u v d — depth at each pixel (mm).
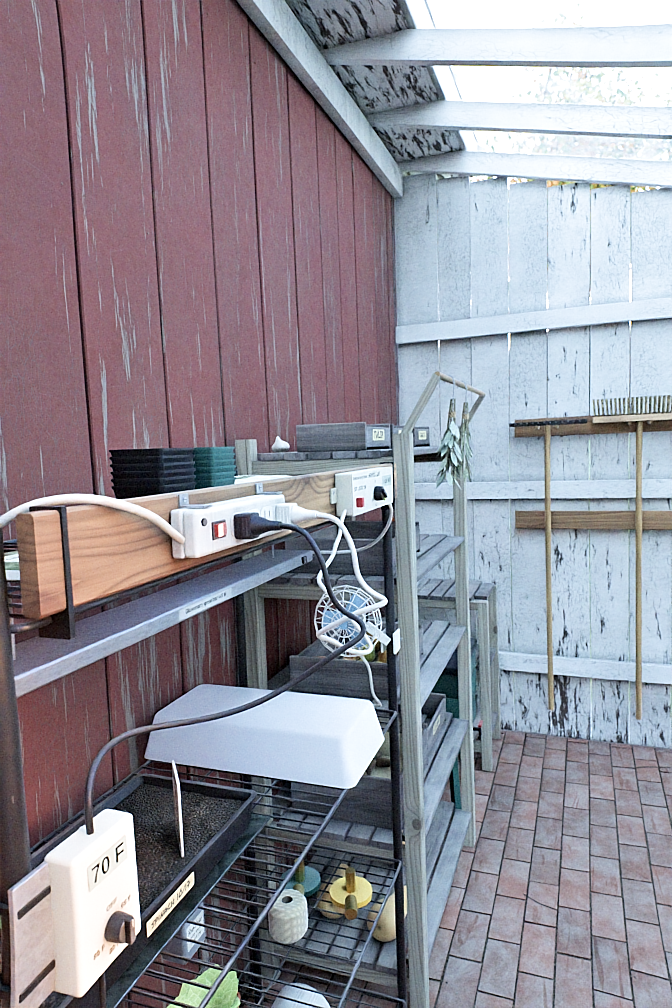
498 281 3274
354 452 1663
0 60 1109
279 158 2129
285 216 2169
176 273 1583
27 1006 532
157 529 666
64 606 548
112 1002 779
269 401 2042
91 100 1310
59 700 1222
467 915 2150
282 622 2124
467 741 2480
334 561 1773
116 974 803
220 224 1780
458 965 1943
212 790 1159
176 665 1572
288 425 2173
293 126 2231
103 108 1343
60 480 1227
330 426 1719
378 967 1778
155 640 1495
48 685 1197
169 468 975
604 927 2073
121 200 1396
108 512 598
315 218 2409
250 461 1766
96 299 1322
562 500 3270
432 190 3343
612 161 3023
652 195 3018
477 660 3203
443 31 2228
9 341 1121
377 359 3149
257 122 1986
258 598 1806
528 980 1880
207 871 999
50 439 1205
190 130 1644
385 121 2835
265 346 2021
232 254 1839
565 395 3221
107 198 1354
